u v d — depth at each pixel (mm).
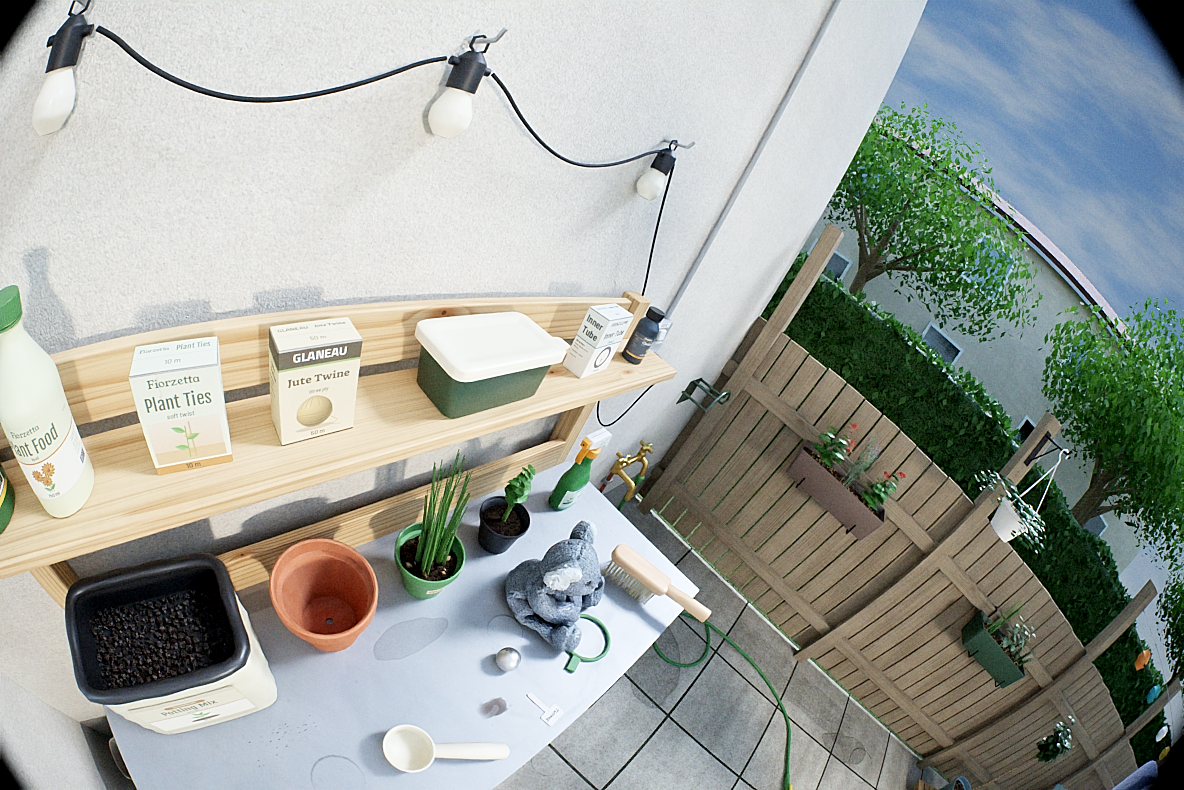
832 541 1706
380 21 240
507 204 511
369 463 383
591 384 668
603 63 432
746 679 1634
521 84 391
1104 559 1453
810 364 1659
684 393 1644
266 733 347
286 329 300
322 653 493
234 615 311
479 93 369
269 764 313
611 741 1221
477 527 829
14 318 75
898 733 1471
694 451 2029
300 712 402
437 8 263
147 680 216
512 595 687
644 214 726
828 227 1424
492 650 633
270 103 230
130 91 115
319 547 520
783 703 1567
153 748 207
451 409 459
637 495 2412
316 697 434
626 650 732
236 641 291
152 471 234
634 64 461
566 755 1126
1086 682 660
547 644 683
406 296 498
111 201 160
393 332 474
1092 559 1502
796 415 1708
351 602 566
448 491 562
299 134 272
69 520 146
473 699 548
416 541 651
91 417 209
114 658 198
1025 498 2032
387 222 409
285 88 230
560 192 558
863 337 2816
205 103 183
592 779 1075
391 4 233
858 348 2859
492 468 854
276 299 365
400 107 324
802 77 725
